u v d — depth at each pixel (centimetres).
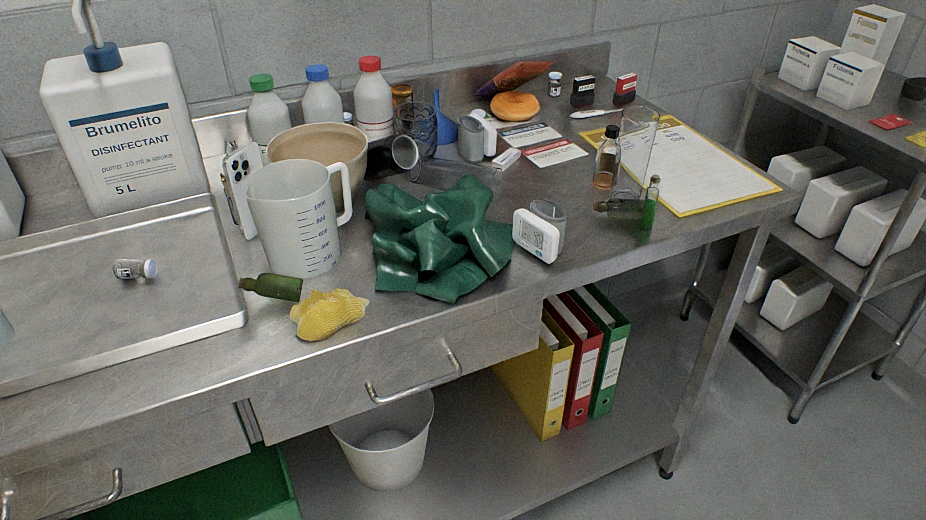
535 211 90.0
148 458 76.7
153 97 91.9
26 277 88.5
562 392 139.3
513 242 94.9
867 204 150.0
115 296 85.3
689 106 167.9
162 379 73.9
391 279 87.9
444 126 120.2
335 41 116.1
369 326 81.0
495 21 128.1
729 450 168.9
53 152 104.0
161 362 76.1
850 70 138.0
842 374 169.6
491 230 96.6
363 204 103.6
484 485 139.4
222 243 94.6
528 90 139.6
